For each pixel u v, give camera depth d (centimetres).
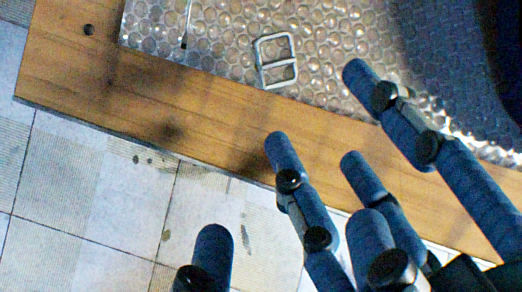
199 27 41.7
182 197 123.8
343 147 43.0
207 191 124.2
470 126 43.7
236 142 42.4
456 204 44.0
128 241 123.3
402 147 31.0
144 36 41.5
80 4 41.0
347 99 42.9
